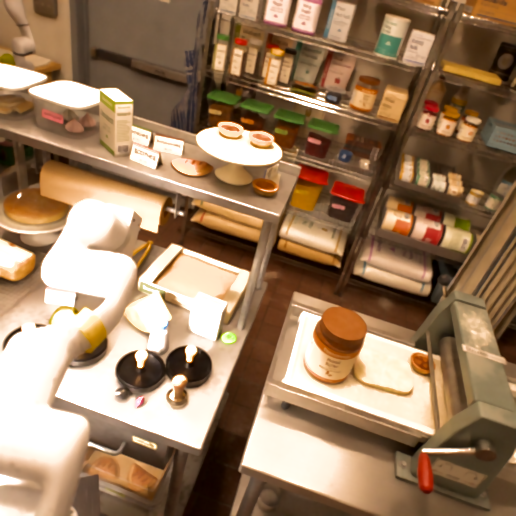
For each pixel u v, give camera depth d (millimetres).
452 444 982
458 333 1154
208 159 1287
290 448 1084
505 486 1124
